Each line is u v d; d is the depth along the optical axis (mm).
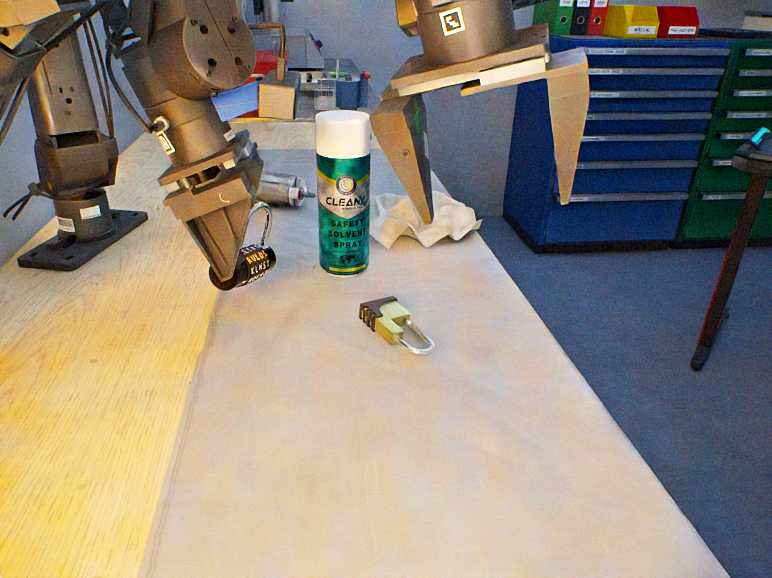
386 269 724
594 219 2831
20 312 612
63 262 699
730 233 2966
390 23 2873
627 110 2597
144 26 446
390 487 407
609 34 2686
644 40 2494
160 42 434
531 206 2951
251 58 448
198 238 518
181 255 750
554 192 2737
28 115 820
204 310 624
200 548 360
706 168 2779
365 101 1359
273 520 380
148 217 869
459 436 455
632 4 2976
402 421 469
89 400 486
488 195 3362
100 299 641
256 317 612
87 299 641
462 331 595
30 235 811
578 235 2861
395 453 437
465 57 369
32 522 376
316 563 352
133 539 366
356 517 383
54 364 531
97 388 501
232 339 571
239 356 540
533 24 2893
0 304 627
